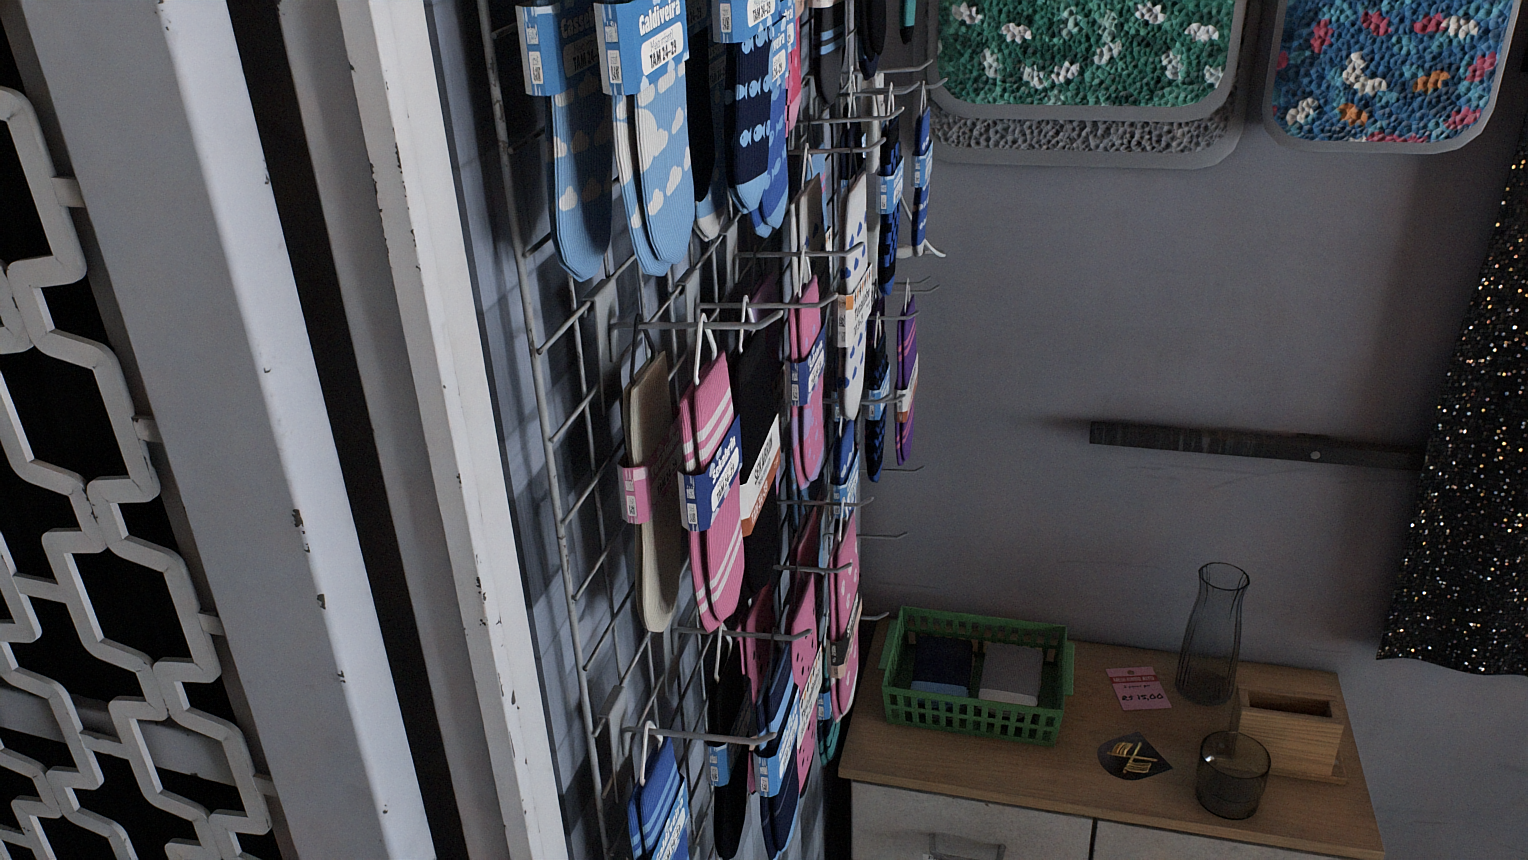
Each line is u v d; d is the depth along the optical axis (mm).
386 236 484
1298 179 1433
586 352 682
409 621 653
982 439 1711
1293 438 1572
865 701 1726
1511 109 1339
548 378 633
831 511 1107
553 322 633
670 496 696
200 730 643
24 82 478
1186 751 1609
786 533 1271
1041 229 1542
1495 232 1352
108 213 480
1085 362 1614
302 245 551
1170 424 1626
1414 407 1529
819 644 1038
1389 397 1531
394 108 459
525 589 633
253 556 553
